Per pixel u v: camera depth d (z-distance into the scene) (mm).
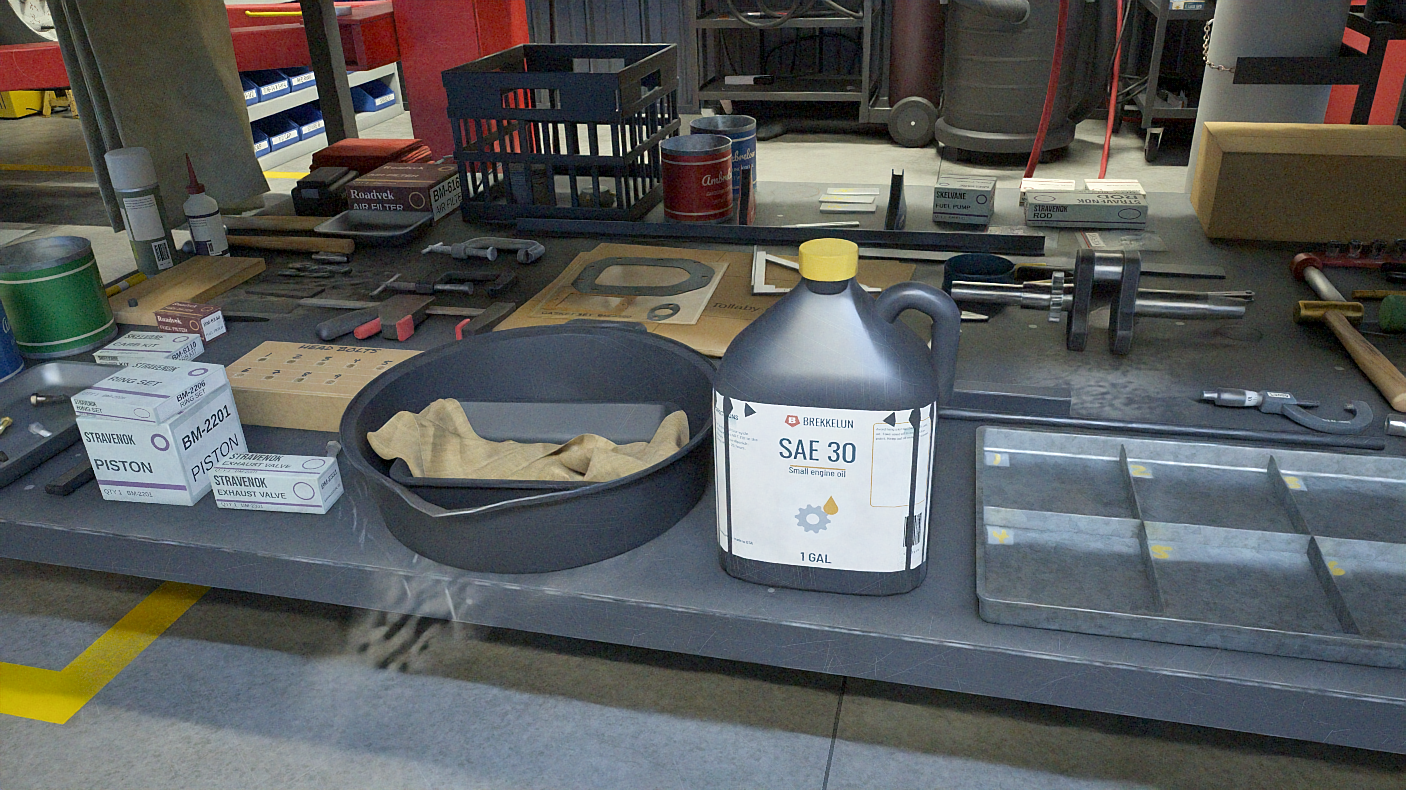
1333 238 1625
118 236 2945
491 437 1142
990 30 3065
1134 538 936
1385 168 1562
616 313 1432
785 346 808
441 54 2594
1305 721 778
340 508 1039
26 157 3929
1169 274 1526
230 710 1205
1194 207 1812
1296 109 1976
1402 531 930
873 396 794
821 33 3913
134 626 1351
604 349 1190
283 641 1313
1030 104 3136
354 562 954
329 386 1180
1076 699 821
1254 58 1919
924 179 3153
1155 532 929
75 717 1204
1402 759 1072
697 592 894
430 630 1321
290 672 1260
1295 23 1908
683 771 1096
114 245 2868
